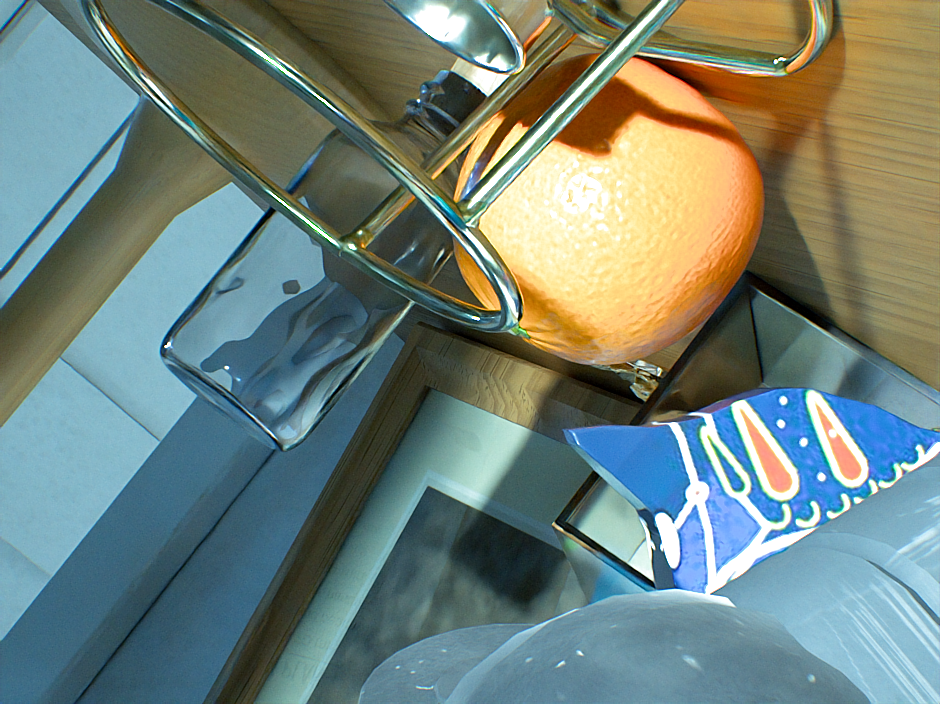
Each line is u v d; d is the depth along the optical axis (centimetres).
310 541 88.7
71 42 198.0
